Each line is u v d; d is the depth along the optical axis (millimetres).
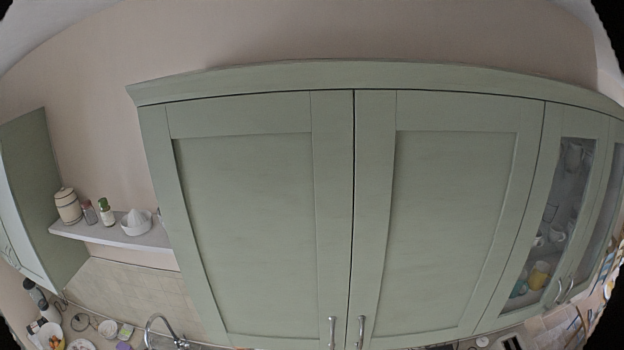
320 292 636
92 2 592
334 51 746
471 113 456
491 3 631
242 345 757
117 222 932
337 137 496
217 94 482
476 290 613
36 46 746
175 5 716
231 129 505
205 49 766
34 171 811
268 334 731
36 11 396
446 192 526
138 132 880
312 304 665
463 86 437
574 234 534
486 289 612
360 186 527
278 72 443
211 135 512
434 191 527
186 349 1247
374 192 529
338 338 705
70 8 546
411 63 413
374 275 605
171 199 573
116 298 1252
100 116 868
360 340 640
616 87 1672
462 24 674
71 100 851
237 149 527
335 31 725
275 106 484
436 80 435
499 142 477
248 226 589
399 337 694
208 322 726
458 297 634
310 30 729
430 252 582
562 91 395
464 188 520
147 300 1208
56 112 875
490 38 675
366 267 598
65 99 851
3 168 620
